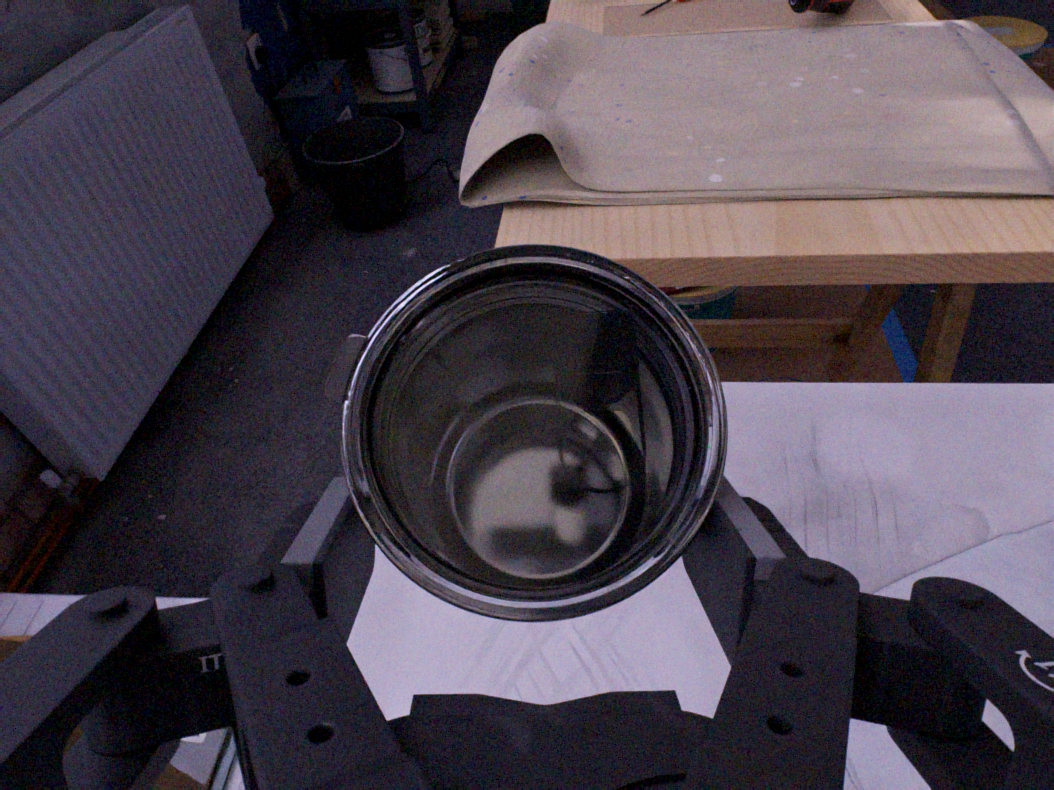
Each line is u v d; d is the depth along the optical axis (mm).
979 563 402
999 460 455
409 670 393
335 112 2302
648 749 69
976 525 422
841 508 441
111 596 91
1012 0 3051
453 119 2684
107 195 1368
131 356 1437
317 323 1840
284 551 116
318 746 62
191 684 92
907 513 433
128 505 1454
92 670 79
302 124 2240
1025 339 1549
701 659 381
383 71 2509
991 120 748
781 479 461
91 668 79
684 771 66
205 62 1685
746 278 642
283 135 2313
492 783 65
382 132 2155
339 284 1959
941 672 91
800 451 476
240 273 2050
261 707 66
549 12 1171
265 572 97
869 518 434
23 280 1169
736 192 692
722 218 672
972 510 430
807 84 858
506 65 872
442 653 398
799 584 97
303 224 2219
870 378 1509
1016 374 1477
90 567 1351
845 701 67
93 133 1324
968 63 855
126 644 85
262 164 2177
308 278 1996
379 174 2001
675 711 75
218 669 92
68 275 1272
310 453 1511
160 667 89
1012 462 453
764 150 745
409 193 2297
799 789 55
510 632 403
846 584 97
